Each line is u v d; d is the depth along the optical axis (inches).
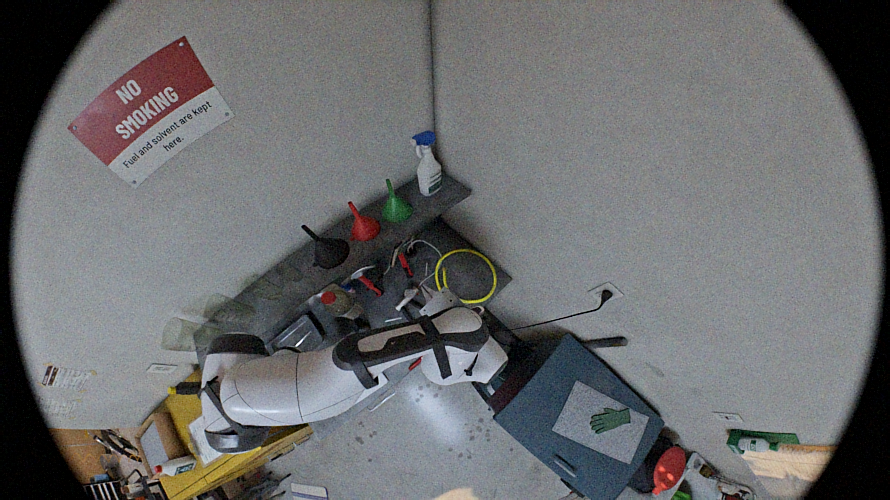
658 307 17.48
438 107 23.24
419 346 10.45
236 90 9.29
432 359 13.04
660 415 26.08
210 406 6.56
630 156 12.05
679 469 17.36
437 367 12.86
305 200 21.39
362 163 23.38
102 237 5.99
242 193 15.35
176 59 4.58
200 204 12.67
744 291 8.93
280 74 10.70
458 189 30.75
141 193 7.84
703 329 13.60
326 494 39.01
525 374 34.78
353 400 9.12
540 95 13.91
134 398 11.98
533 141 17.75
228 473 15.76
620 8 5.39
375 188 27.99
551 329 41.44
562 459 23.33
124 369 10.26
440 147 29.08
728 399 12.39
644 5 4.36
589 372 30.32
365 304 37.32
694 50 4.41
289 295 22.03
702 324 13.53
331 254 22.94
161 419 14.24
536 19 9.13
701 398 16.37
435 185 28.84
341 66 13.33
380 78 16.52
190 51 4.92
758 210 6.26
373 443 49.58
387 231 26.69
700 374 15.57
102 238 6.01
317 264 23.93
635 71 7.84
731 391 11.88
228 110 9.87
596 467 21.83
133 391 11.77
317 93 13.95
